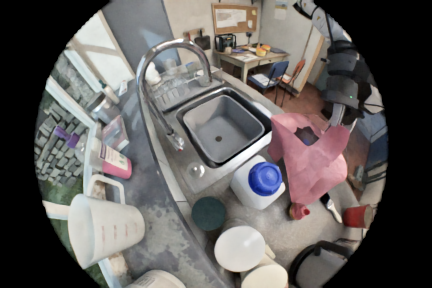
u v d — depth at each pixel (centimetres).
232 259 16.0
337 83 13.0
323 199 26.7
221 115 72.7
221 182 37.1
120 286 8.0
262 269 13.8
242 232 18.7
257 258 15.3
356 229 16.1
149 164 26.4
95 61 33.6
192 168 37.6
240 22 114.9
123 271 11.8
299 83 151.3
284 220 28.0
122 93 49.6
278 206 30.6
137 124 34.3
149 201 22.0
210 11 88.0
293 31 93.6
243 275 15.2
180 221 19.7
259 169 15.9
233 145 61.6
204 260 15.4
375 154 72.1
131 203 21.9
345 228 18.9
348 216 19.0
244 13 101.2
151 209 21.1
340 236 18.3
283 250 23.1
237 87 60.4
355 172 89.0
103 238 8.3
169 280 11.6
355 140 114.5
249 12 101.0
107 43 31.0
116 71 47.4
